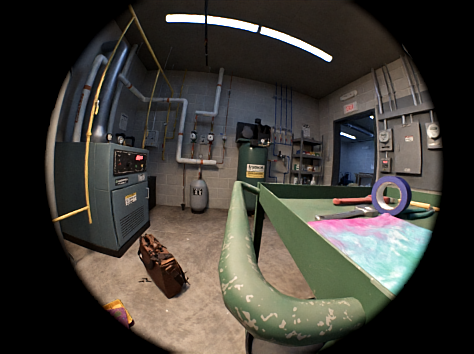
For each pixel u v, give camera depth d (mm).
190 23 1171
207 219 1958
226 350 302
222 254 74
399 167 1153
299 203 411
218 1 883
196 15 1031
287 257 1142
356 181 5657
